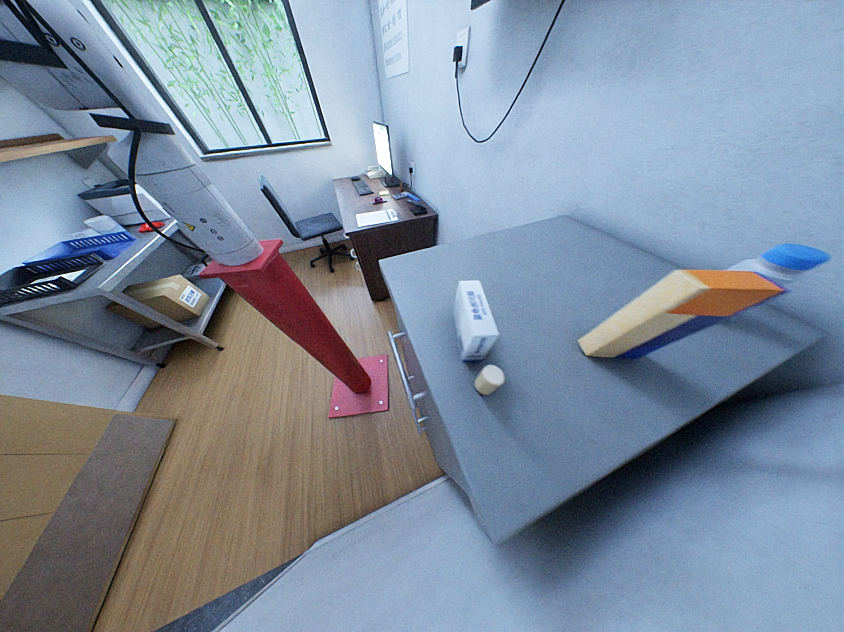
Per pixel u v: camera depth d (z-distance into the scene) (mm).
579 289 339
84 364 1090
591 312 303
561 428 202
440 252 438
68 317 1085
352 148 1925
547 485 174
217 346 1457
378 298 1743
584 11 395
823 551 121
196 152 1592
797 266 215
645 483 255
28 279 963
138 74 1266
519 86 561
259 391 1262
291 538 828
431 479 935
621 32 358
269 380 1310
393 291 357
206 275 396
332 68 1521
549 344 269
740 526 156
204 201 327
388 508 829
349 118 1761
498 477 179
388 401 1177
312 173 1959
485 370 203
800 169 253
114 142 1421
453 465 353
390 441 1046
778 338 259
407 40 1040
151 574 780
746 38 261
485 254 425
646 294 186
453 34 735
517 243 449
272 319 534
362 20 1410
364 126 1836
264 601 476
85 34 206
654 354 252
